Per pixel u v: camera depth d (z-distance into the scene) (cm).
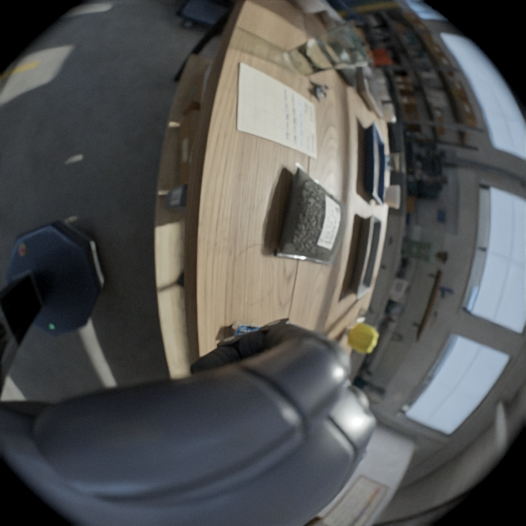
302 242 22.6
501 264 66.5
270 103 16.4
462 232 109.2
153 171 82.2
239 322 22.2
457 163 93.7
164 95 67.3
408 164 116.6
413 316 165.6
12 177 25.8
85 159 55.5
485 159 56.2
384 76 32.3
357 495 64.8
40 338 52.1
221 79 12.1
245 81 13.5
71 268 50.1
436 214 134.0
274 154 19.2
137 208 82.9
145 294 97.2
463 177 92.7
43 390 47.7
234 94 13.6
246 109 15.0
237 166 16.8
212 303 19.2
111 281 82.2
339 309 45.6
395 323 181.9
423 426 115.9
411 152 110.0
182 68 55.4
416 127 114.8
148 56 46.2
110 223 75.3
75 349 69.8
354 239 40.7
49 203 48.8
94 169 60.9
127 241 83.9
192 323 19.8
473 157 71.0
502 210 56.2
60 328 48.2
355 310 58.7
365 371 204.4
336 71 22.8
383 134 49.2
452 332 119.4
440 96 57.3
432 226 140.7
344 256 38.6
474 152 66.9
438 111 72.2
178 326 85.3
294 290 28.4
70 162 50.2
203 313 18.7
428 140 104.6
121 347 91.5
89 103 42.2
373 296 163.2
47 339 55.8
